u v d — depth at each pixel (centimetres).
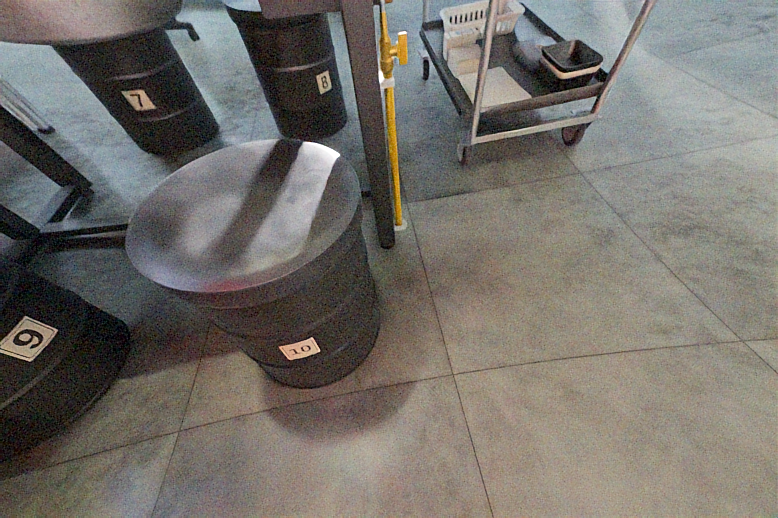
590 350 77.5
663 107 133.5
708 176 108.9
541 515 61.0
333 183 52.3
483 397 72.5
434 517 61.5
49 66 196.1
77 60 117.8
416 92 162.1
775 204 100.0
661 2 188.3
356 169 127.9
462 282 91.2
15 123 109.8
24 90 179.1
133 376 82.6
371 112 66.8
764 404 70.4
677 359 75.6
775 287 84.9
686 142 119.7
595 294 86.2
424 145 134.3
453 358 78.1
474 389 73.6
